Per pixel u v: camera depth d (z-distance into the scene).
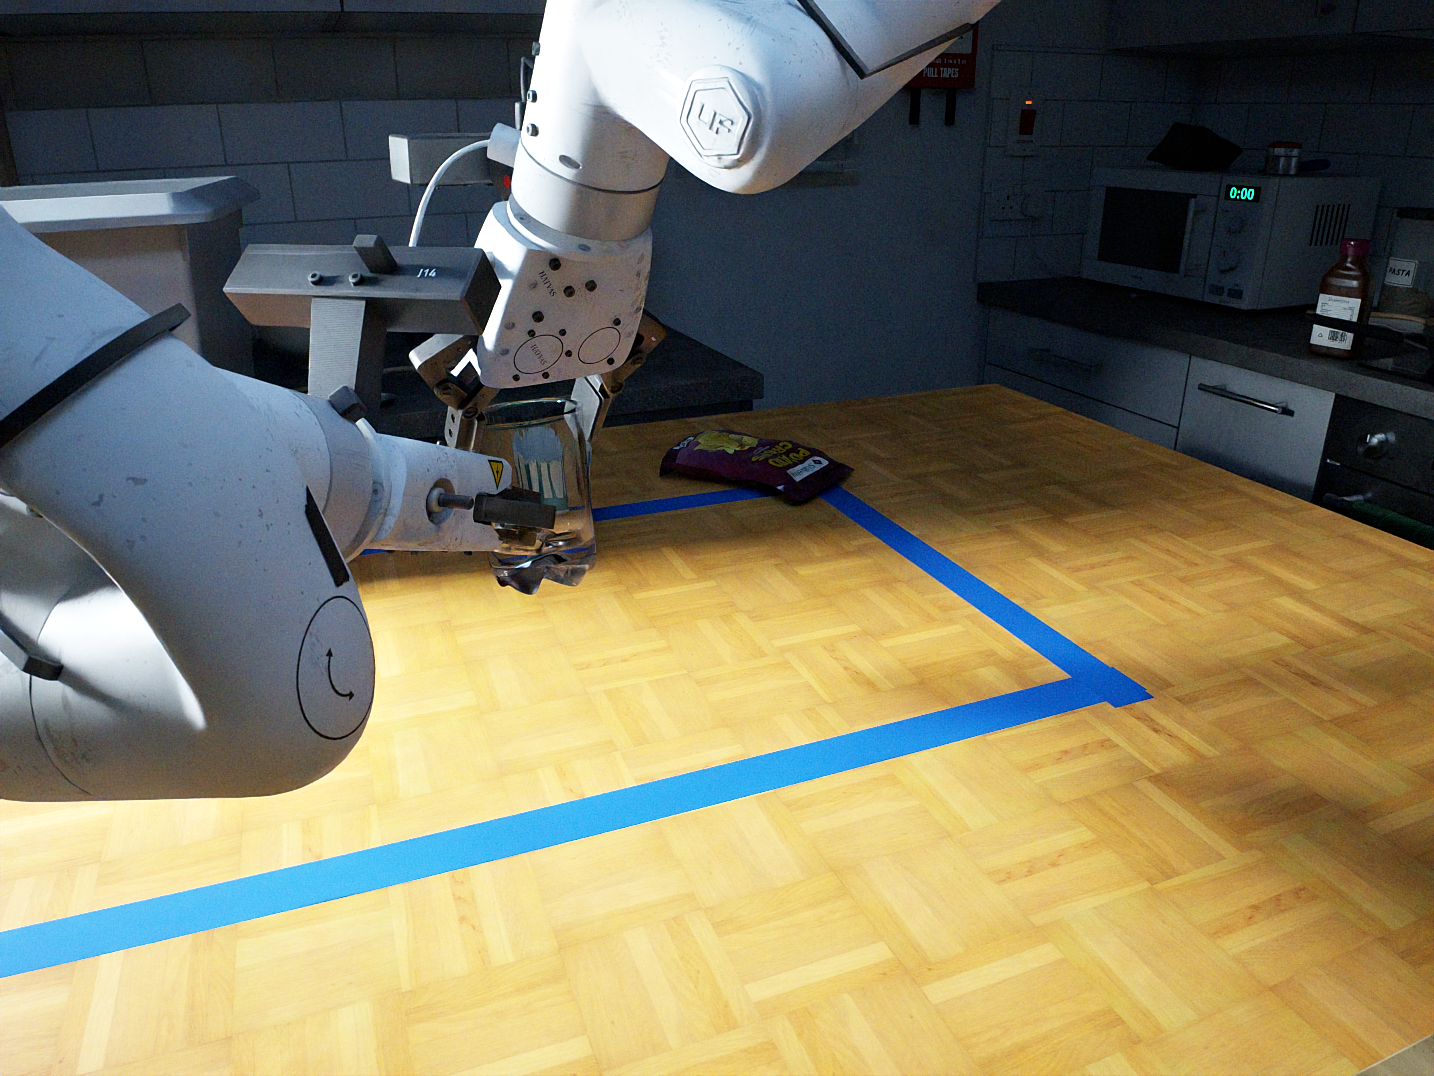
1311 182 1.852
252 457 0.271
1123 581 0.891
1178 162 2.060
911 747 0.659
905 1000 0.467
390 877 0.548
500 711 0.704
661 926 0.514
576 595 0.876
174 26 1.473
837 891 0.536
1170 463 1.195
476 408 0.583
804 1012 0.462
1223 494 1.095
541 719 0.695
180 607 0.246
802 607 0.851
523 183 0.496
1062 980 0.476
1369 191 1.926
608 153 0.469
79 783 0.291
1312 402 1.585
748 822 0.591
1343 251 1.530
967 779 0.626
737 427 1.347
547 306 0.536
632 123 0.455
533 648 0.789
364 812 0.601
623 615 0.840
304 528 0.288
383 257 0.423
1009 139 2.207
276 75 1.649
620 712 0.702
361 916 0.520
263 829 0.585
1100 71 2.244
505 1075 0.431
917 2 0.456
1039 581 0.893
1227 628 0.806
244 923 0.515
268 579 0.269
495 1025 0.456
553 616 0.839
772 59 0.395
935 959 0.491
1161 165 2.247
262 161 1.687
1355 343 1.551
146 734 0.273
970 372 2.411
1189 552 0.949
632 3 0.416
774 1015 0.461
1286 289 1.924
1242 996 0.464
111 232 0.731
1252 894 0.526
